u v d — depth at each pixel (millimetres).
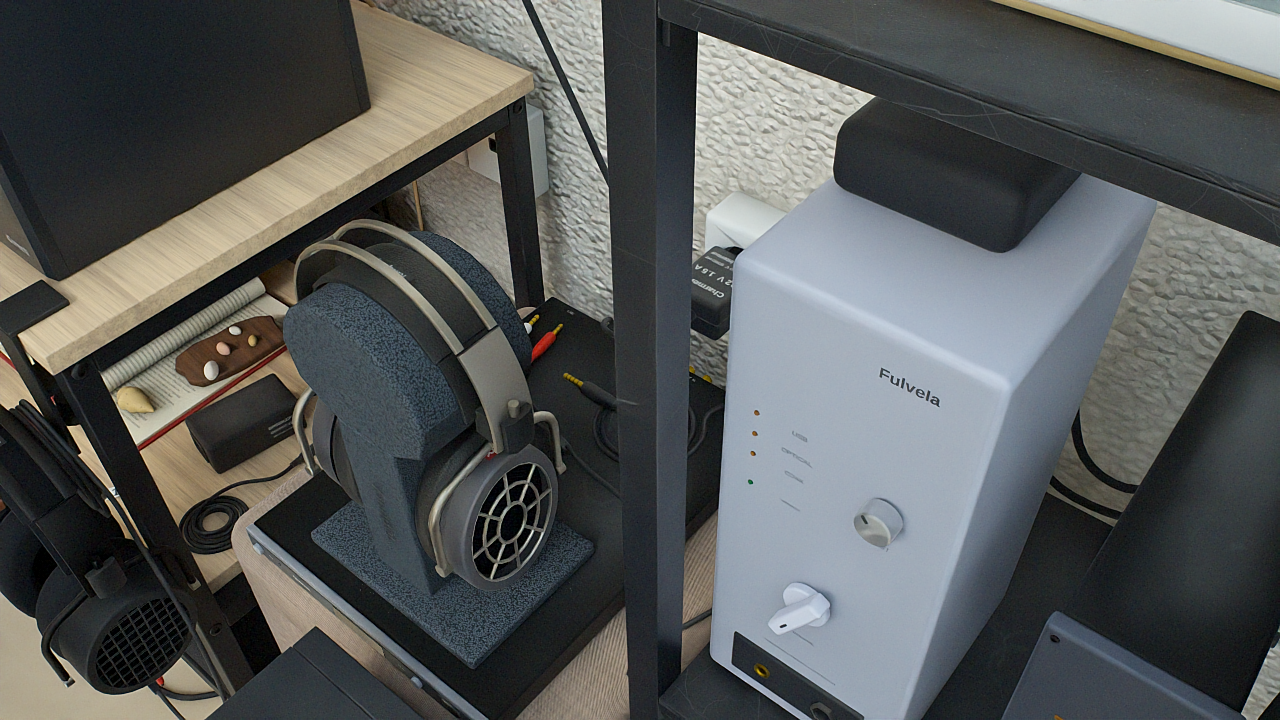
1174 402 643
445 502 550
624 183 342
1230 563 352
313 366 558
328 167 723
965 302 358
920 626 427
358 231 1007
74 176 617
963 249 378
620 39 307
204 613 796
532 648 634
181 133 661
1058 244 380
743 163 766
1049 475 504
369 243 1009
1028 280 366
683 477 452
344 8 718
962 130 380
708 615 676
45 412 666
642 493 445
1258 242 555
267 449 912
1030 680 356
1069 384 424
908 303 358
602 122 839
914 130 380
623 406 417
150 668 742
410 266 531
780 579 475
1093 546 617
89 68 596
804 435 407
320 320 518
